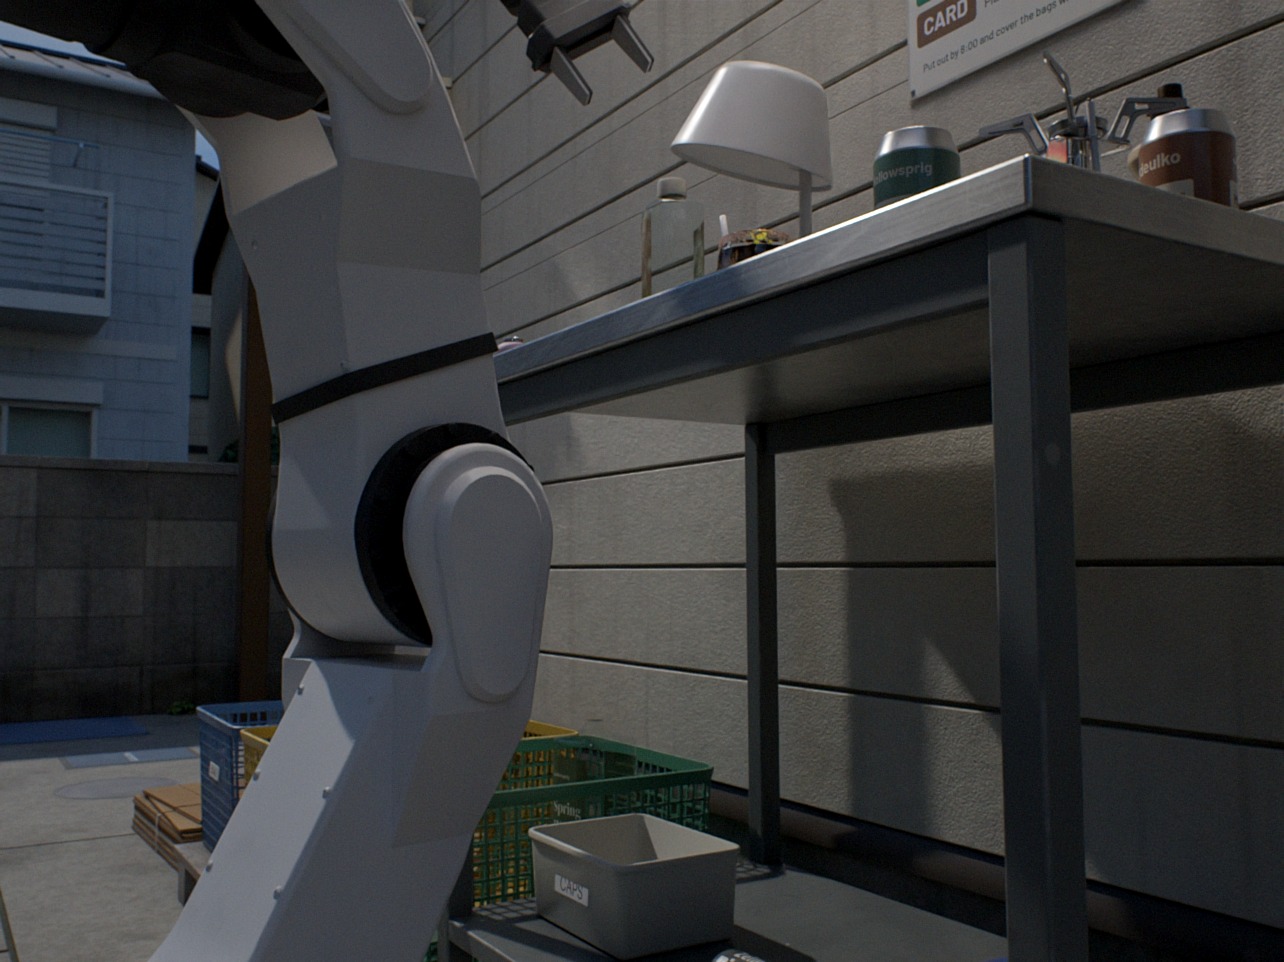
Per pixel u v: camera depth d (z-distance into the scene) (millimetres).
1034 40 1219
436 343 757
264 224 761
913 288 694
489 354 787
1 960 1799
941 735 1299
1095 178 641
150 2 647
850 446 1444
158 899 2129
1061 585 611
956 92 1316
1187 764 1049
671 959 1112
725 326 856
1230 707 1017
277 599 5187
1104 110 1149
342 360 716
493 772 746
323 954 675
